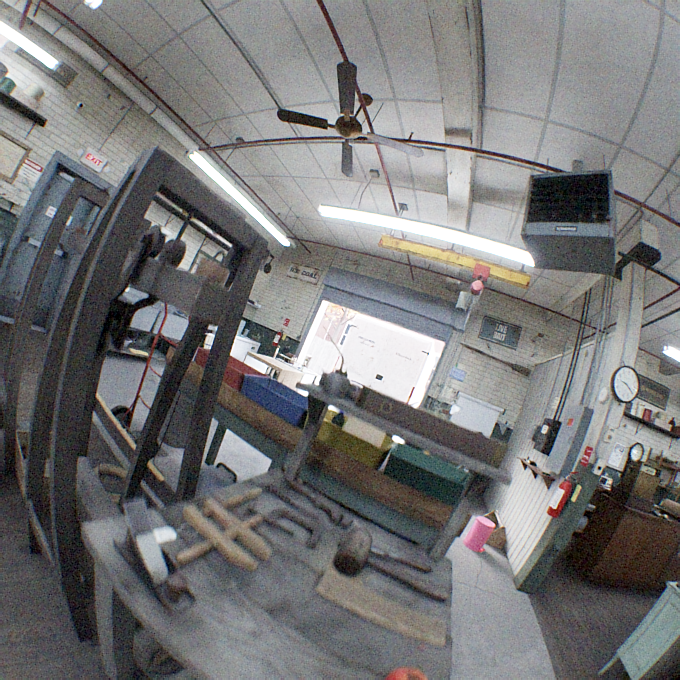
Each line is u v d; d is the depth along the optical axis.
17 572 0.371
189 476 0.818
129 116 2.384
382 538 0.731
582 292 2.658
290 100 2.192
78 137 1.979
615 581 1.330
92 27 1.094
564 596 1.303
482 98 1.434
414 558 0.661
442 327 4.563
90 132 2.075
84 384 0.474
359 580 0.512
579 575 1.638
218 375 0.876
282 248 6.169
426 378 8.122
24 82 0.995
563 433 2.010
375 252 5.235
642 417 2.862
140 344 3.893
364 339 6.355
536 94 1.174
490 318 4.348
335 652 0.292
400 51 1.339
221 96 2.316
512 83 1.200
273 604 0.369
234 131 2.943
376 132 2.287
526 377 3.947
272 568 0.466
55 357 0.530
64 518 0.411
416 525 0.854
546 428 2.425
